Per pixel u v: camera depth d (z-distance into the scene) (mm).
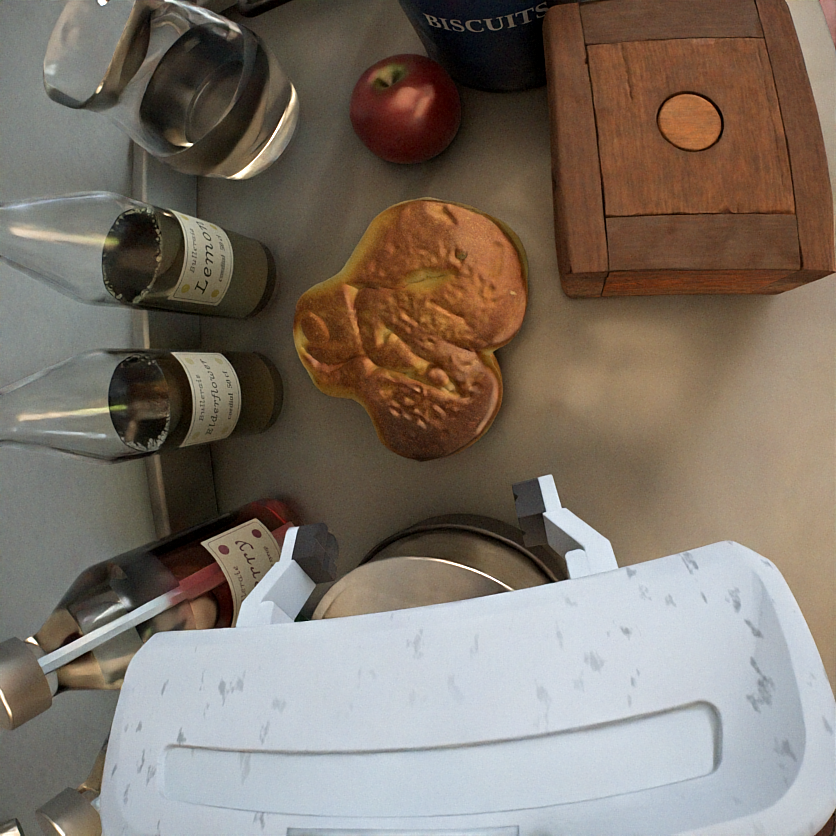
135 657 134
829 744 62
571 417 288
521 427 299
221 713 112
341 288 271
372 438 334
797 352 237
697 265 184
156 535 340
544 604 112
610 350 276
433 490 323
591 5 182
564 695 94
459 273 247
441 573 233
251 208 350
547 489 152
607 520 286
